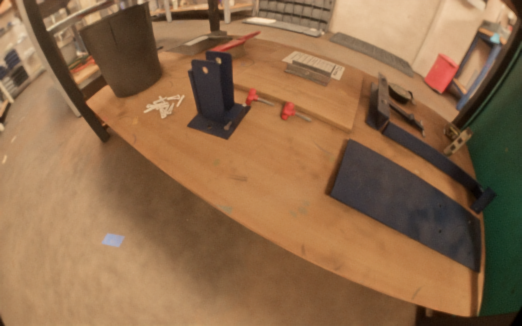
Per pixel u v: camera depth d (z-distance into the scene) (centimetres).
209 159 33.9
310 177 32.4
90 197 46.8
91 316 25.0
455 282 17.6
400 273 21.5
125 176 52.8
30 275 23.4
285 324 31.6
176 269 38.3
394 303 31.7
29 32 21.8
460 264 19.6
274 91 45.0
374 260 23.4
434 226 24.1
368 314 31.2
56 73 29.7
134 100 45.6
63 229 38.3
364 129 40.9
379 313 30.8
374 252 24.2
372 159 33.1
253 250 42.5
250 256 41.6
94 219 42.7
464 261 18.5
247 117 41.0
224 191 30.3
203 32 146.0
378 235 25.8
